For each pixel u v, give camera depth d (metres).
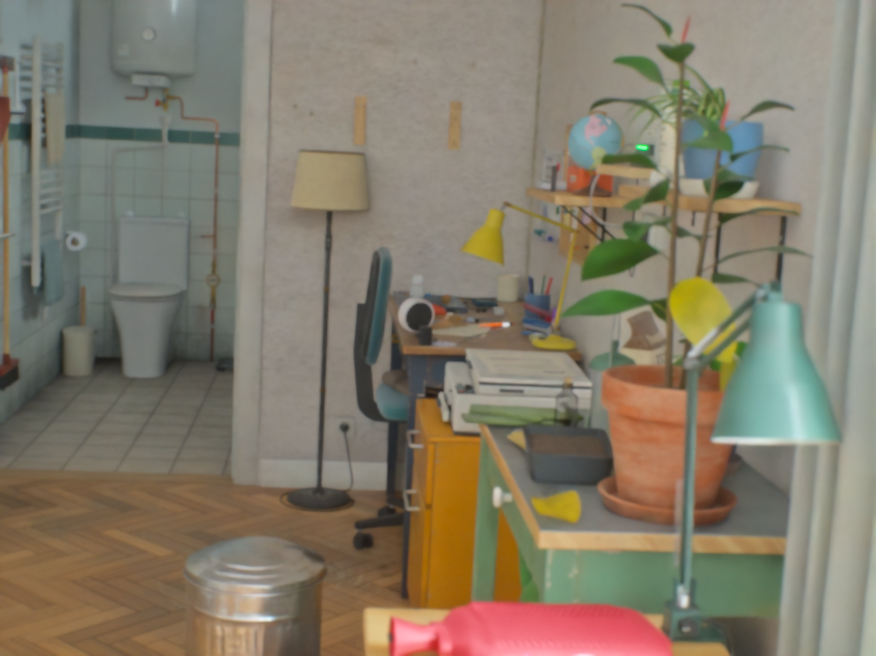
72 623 3.342
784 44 2.094
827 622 1.366
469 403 3.062
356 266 4.619
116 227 6.975
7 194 5.191
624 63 1.697
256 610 2.489
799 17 2.030
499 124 4.581
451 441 3.051
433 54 4.523
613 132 2.994
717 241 2.397
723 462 1.777
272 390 4.665
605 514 1.791
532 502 1.803
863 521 1.335
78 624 3.337
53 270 5.805
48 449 5.056
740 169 2.052
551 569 1.723
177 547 3.982
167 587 3.636
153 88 6.883
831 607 1.361
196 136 6.934
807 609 1.430
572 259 3.742
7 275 5.240
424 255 4.633
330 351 4.660
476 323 3.989
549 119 4.339
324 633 3.363
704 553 1.748
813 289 1.477
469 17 4.513
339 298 4.632
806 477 1.511
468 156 4.590
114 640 3.247
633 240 1.674
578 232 3.568
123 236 6.807
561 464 1.929
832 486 1.407
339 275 4.619
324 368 4.481
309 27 4.474
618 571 1.742
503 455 2.096
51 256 5.796
